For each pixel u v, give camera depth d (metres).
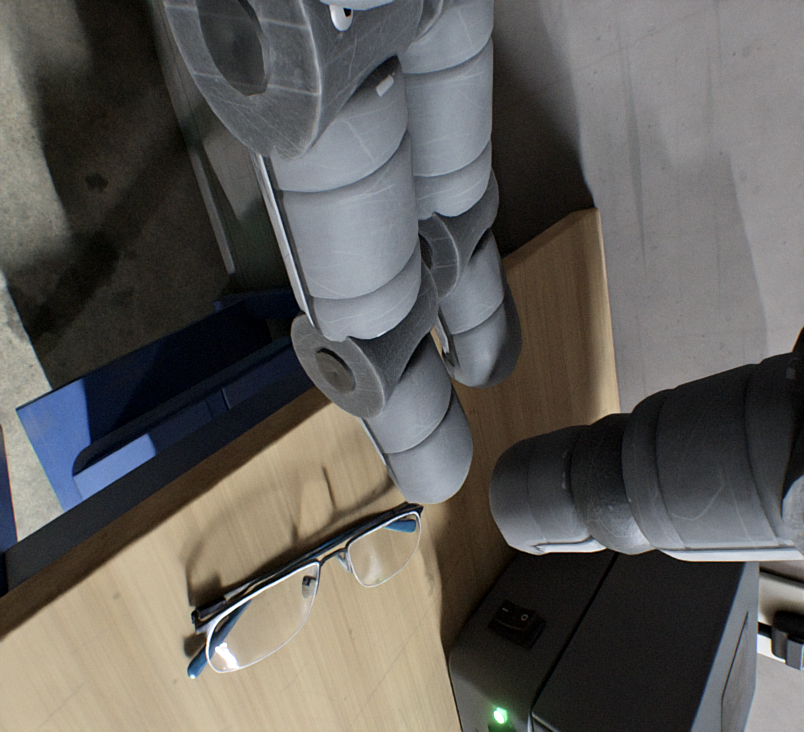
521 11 0.434
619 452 0.070
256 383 0.683
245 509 0.212
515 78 0.460
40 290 0.866
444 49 0.056
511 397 0.355
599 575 0.316
